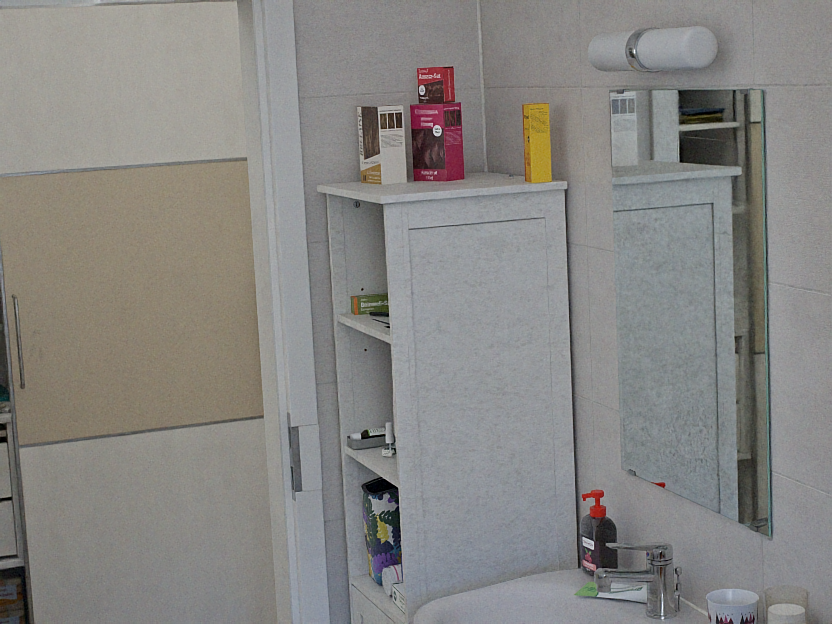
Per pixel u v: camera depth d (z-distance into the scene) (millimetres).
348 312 3431
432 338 3119
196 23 4761
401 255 3071
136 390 4834
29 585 4794
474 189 3090
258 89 3368
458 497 3180
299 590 3524
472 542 3202
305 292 3429
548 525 3255
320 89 3401
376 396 3476
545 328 3199
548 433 3230
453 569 3195
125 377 4818
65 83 4653
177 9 4737
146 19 4710
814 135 2383
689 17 2683
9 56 4591
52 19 4619
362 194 3124
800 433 2495
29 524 4774
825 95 2347
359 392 3461
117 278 4774
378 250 3436
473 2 3494
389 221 3055
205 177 4826
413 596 3167
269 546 5039
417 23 3456
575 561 3281
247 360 4941
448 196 3073
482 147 3542
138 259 4788
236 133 4842
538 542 3252
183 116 4782
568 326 3210
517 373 3190
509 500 3219
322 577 3522
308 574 3510
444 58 3487
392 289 3074
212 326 4890
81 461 4804
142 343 4823
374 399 3475
